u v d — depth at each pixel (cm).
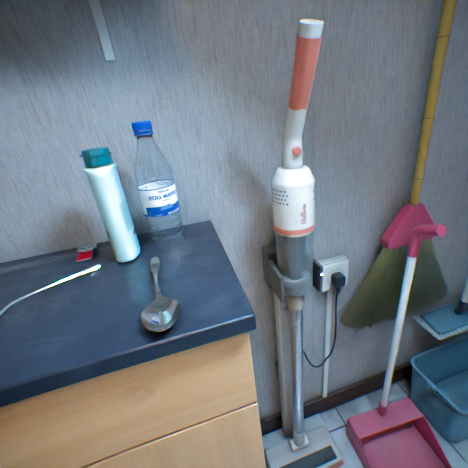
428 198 79.9
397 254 75.7
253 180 61.8
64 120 47.3
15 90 44.0
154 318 32.4
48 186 50.5
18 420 29.6
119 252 45.2
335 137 63.6
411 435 95.9
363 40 56.8
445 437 93.4
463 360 111.8
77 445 33.5
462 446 92.2
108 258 48.6
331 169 66.6
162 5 45.1
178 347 30.6
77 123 48.0
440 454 88.4
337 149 64.9
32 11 41.1
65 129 47.8
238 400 39.1
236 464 45.5
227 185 60.5
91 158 39.9
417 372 97.2
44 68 43.9
